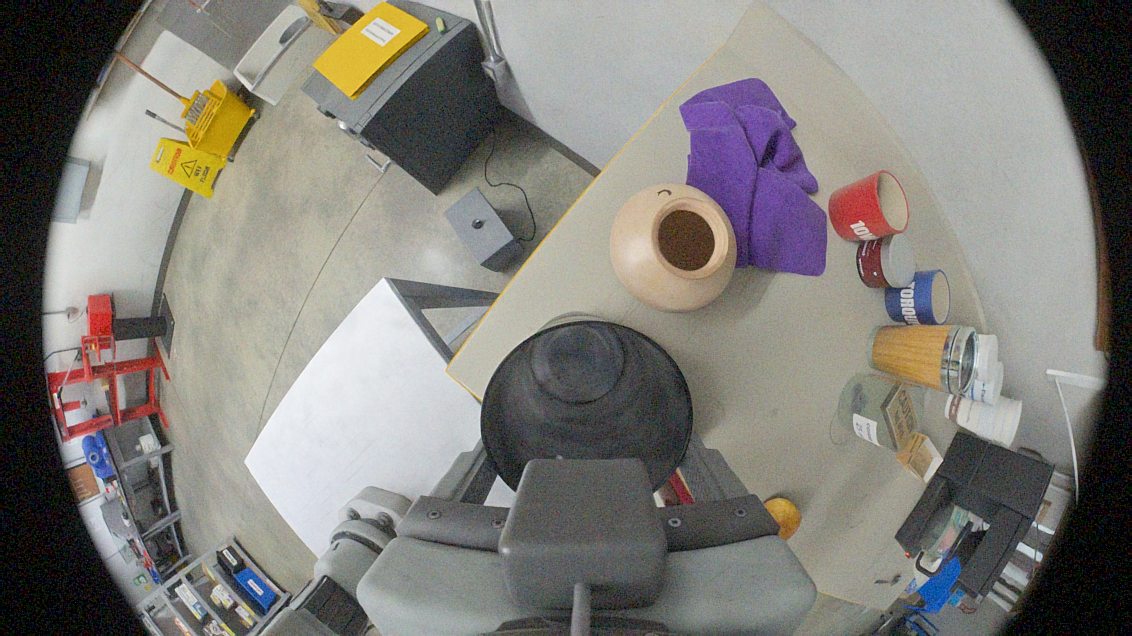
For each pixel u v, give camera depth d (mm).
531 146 1216
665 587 55
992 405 216
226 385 1207
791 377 353
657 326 347
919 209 282
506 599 52
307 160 1182
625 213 267
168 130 621
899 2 95
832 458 361
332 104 626
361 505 364
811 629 1393
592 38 511
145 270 890
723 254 243
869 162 311
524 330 343
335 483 408
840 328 353
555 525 55
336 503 409
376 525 354
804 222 326
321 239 1203
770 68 315
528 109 1017
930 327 247
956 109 133
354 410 405
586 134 942
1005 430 184
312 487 407
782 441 357
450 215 964
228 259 1182
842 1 155
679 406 162
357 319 400
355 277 1216
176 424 1193
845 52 216
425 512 82
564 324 144
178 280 1161
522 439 200
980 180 159
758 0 235
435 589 52
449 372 343
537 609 50
